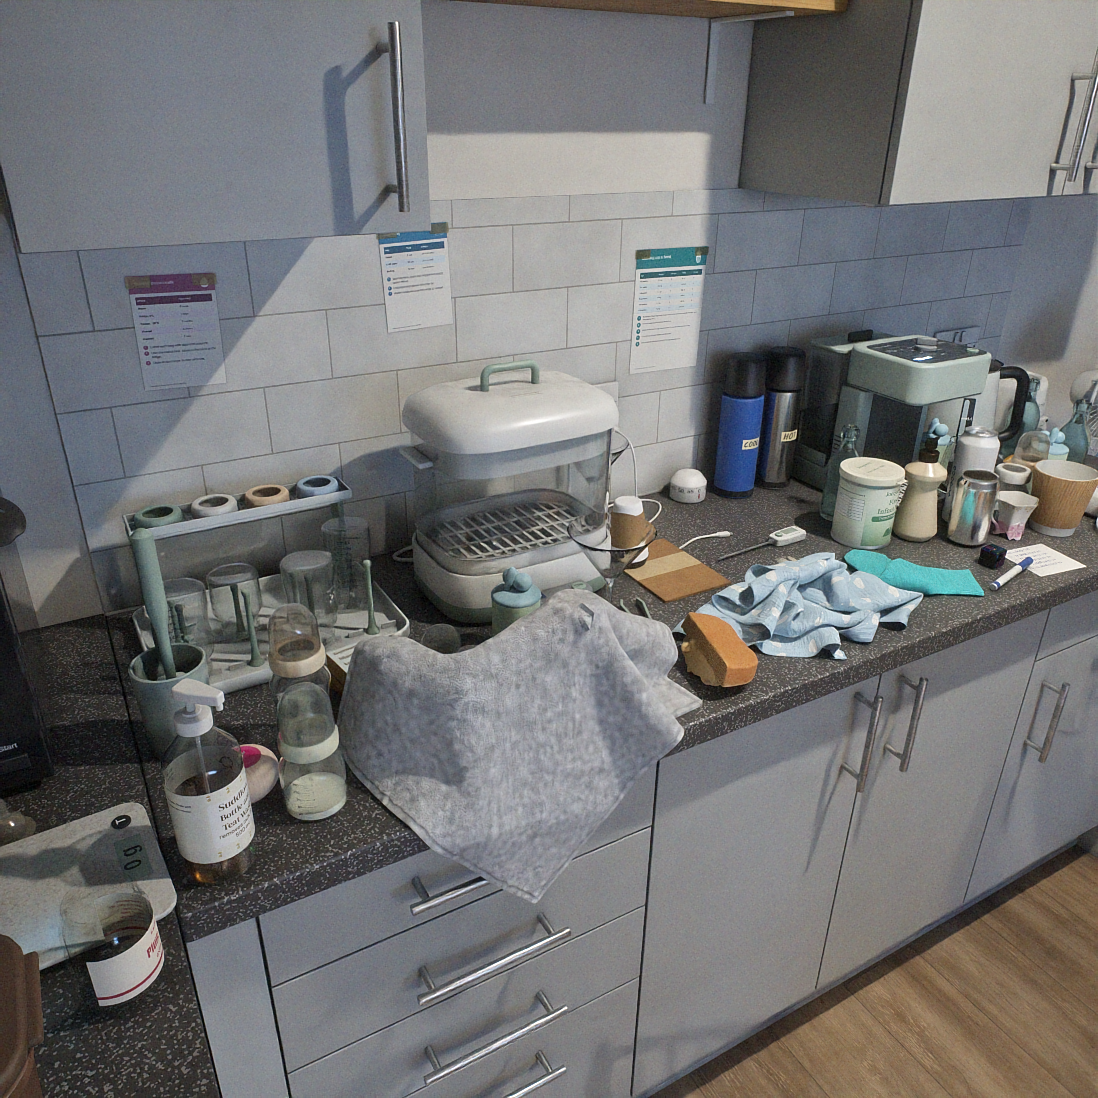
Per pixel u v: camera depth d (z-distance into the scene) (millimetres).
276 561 1388
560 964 1198
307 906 937
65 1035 711
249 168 865
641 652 1090
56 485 1199
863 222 1718
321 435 1345
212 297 1194
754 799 1275
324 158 895
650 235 1494
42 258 1083
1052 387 2266
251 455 1304
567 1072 1310
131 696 1115
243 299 1215
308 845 895
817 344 1669
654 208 1478
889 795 1467
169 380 1207
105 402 1180
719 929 1366
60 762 1003
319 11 843
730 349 1677
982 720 1526
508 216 1357
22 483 1177
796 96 1401
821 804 1371
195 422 1247
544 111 1331
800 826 1366
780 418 1677
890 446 1684
